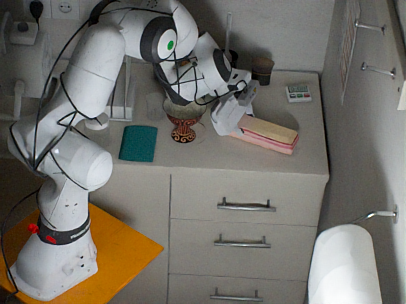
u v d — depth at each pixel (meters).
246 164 2.505
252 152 2.545
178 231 2.685
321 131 2.628
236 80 2.445
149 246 2.240
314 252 1.724
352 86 2.285
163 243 2.722
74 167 1.914
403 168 1.681
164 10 2.062
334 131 2.539
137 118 2.636
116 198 2.601
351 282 1.578
